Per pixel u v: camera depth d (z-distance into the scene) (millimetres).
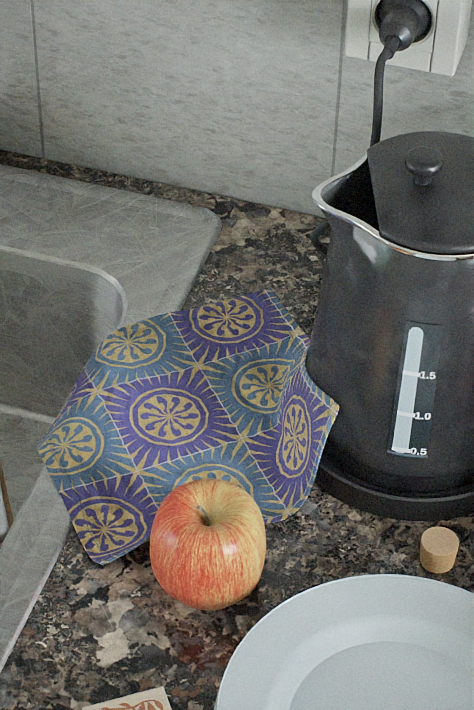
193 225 1340
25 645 1047
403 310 1029
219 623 1062
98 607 1069
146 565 1094
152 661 1040
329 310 1081
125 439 1170
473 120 1247
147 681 1029
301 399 1141
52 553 1096
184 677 1032
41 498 1131
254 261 1313
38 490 1136
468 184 1029
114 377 1210
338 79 1259
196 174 1366
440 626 1025
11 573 1085
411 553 1106
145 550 1103
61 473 1144
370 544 1111
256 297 1281
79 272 1308
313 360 1124
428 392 1063
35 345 1373
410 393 1065
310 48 1248
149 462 1158
